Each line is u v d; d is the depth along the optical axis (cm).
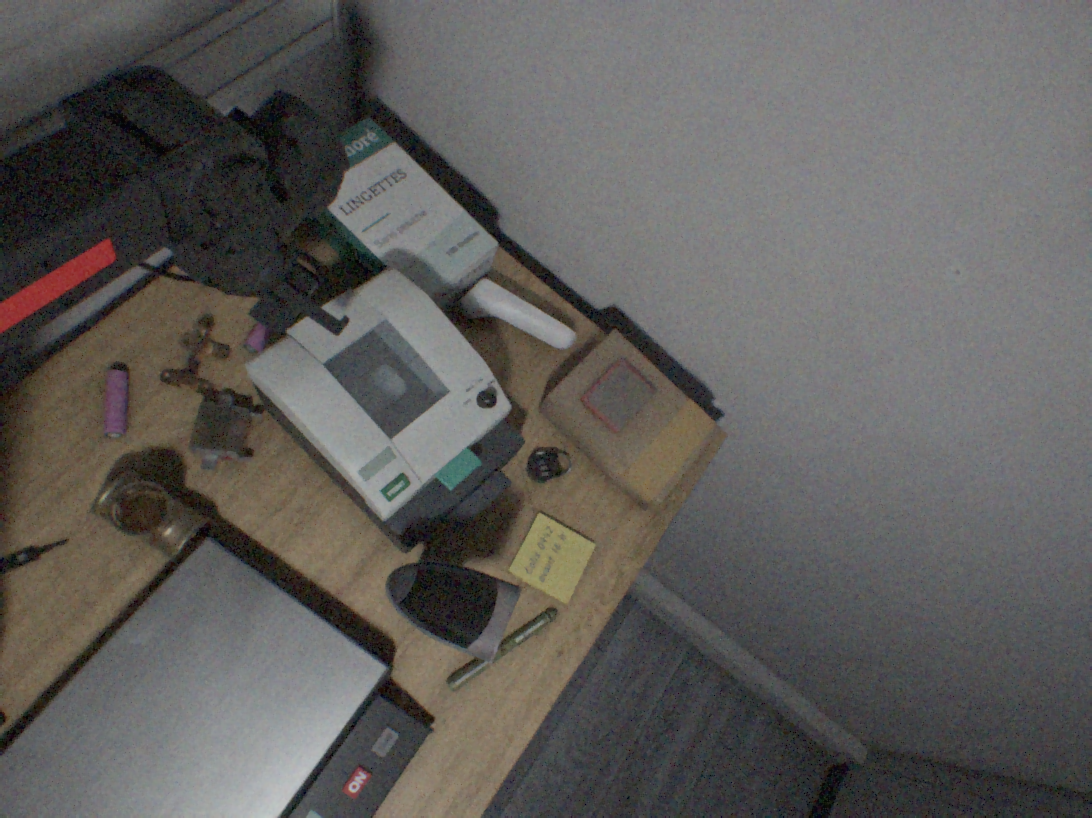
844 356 69.7
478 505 63.8
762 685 159.5
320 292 72.5
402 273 67.8
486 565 68.9
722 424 92.7
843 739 160.7
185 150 31.3
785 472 92.5
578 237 80.4
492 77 69.1
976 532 78.5
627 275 80.4
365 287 60.5
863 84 48.5
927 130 48.3
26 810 49.1
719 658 163.0
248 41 57.7
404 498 58.8
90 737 51.4
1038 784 120.1
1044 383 58.3
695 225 68.1
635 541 74.5
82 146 30.0
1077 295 50.9
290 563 63.5
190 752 53.0
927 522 82.4
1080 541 69.9
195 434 61.7
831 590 111.0
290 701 56.1
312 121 40.7
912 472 77.1
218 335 68.0
